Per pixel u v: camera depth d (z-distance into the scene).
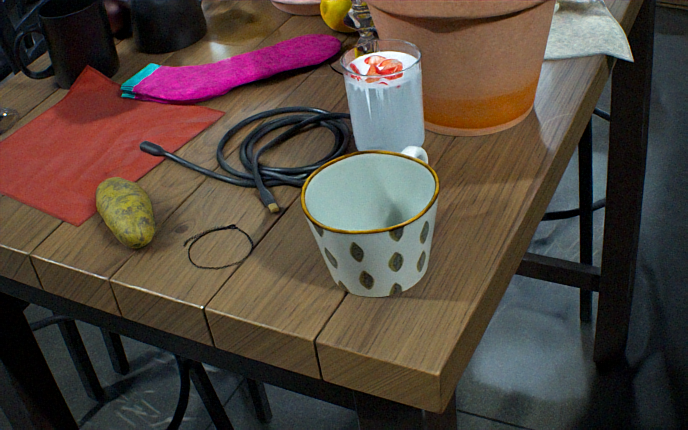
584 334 2.038
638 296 2.112
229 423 1.818
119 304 0.757
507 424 1.858
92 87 1.026
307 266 0.726
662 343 1.978
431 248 0.725
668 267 2.179
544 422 1.848
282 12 1.136
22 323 1.069
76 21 0.982
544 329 2.069
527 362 1.993
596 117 2.771
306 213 0.659
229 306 0.698
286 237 0.760
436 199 0.655
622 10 1.038
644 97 1.521
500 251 0.712
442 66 0.790
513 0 0.730
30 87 1.064
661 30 3.208
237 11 1.157
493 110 0.826
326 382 0.752
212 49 1.074
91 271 0.754
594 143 2.657
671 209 2.361
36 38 3.864
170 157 0.874
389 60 0.751
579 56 0.953
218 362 0.812
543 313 2.112
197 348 0.814
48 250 0.786
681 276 2.146
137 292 0.731
